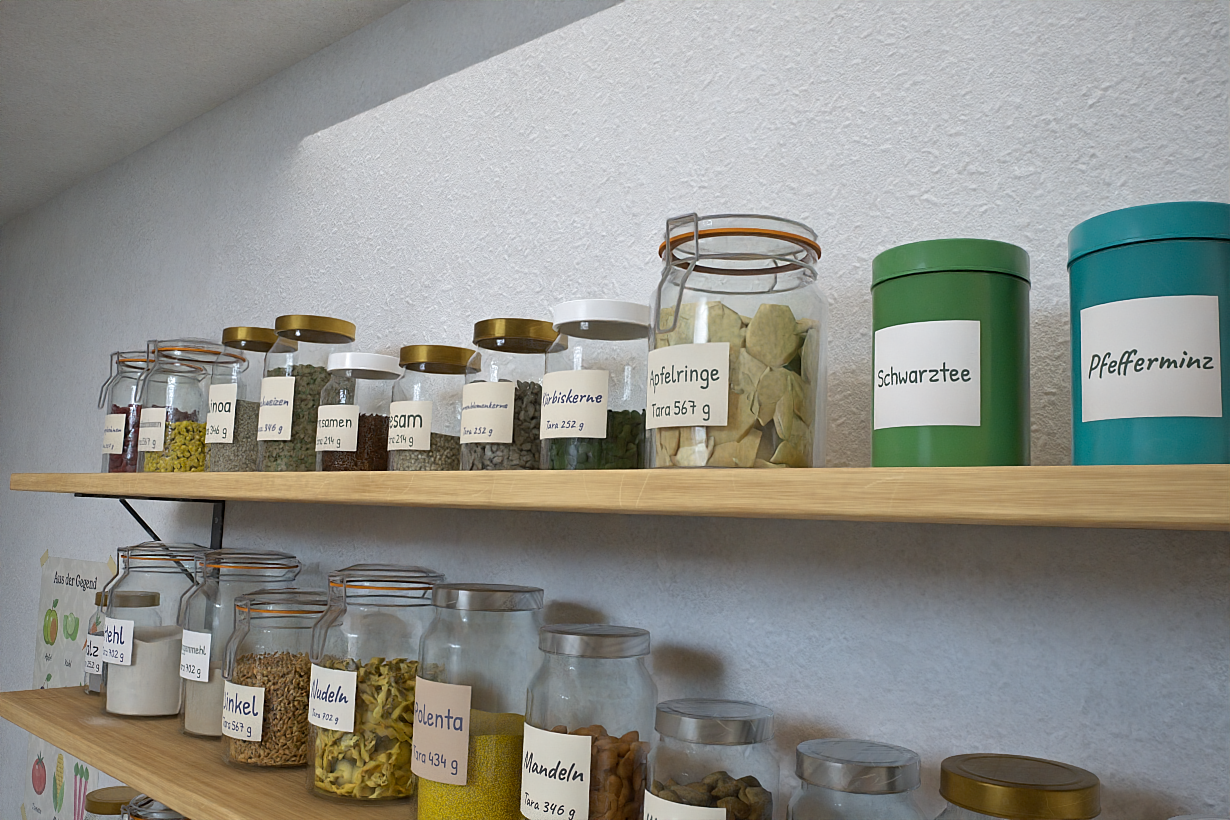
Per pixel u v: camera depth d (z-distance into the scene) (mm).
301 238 1142
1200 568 499
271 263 1184
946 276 465
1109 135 552
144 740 909
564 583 799
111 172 1580
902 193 635
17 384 1782
